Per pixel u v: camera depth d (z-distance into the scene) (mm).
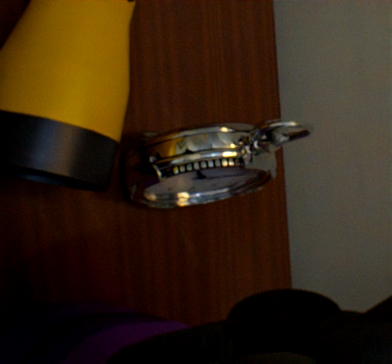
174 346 105
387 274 304
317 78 318
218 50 284
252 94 299
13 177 216
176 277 266
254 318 111
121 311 222
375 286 308
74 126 188
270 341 104
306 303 115
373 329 60
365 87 302
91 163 191
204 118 277
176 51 267
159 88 260
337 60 310
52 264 226
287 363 56
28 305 219
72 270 231
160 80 261
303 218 330
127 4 210
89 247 236
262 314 111
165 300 261
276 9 329
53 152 184
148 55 256
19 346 198
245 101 296
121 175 247
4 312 213
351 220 313
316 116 320
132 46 251
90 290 237
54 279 226
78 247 233
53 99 187
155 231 258
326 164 319
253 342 104
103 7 202
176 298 266
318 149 321
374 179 303
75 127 188
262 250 303
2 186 213
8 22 215
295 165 330
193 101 273
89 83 192
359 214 310
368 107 302
